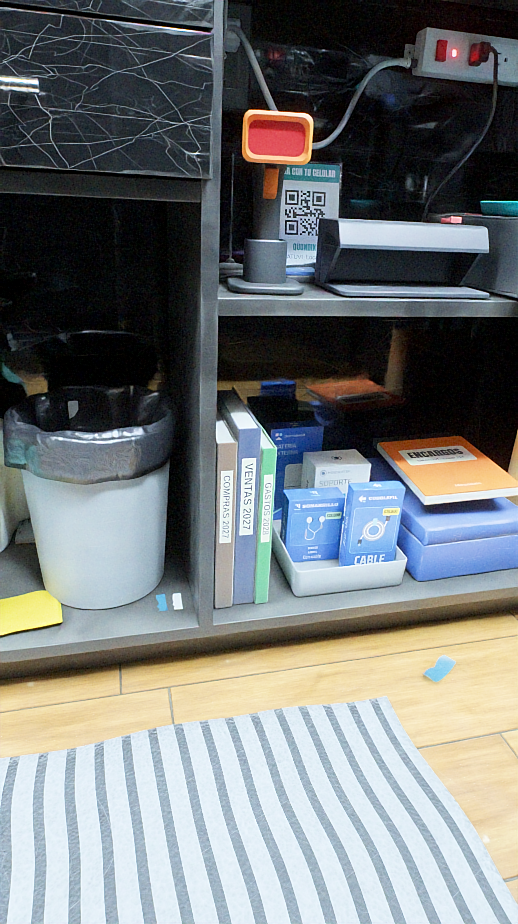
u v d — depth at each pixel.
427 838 0.570
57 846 0.546
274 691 0.741
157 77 0.471
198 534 0.682
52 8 0.439
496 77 0.753
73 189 0.505
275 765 0.636
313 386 0.989
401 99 0.841
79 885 0.516
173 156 0.496
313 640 0.833
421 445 0.959
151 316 0.877
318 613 0.768
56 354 0.866
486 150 0.900
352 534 0.809
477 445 1.123
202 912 0.500
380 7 0.788
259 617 0.750
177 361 0.798
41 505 0.691
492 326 1.027
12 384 0.868
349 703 0.722
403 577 0.848
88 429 0.820
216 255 0.556
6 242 0.792
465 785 0.632
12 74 0.447
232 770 0.628
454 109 0.865
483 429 1.112
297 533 0.843
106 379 0.899
